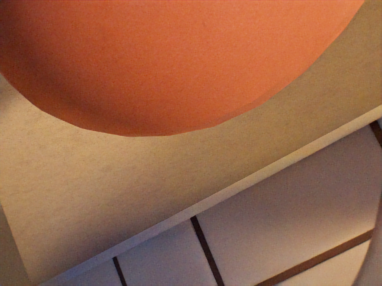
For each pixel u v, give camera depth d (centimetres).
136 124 11.0
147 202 36.0
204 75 10.0
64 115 11.3
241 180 38.9
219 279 39.1
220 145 32.3
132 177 31.6
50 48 10.0
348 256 36.2
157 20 9.4
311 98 31.3
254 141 33.7
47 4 9.7
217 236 39.4
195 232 40.2
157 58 9.7
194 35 9.6
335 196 37.1
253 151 35.1
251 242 38.5
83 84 10.3
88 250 40.1
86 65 10.0
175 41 9.6
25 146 24.4
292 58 10.6
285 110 31.4
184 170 33.6
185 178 34.8
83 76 10.1
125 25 9.5
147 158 30.1
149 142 28.5
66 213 32.6
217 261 39.2
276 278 37.8
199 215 40.1
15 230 32.1
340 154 37.4
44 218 32.1
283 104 30.6
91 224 35.7
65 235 35.7
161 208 38.0
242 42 9.8
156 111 10.6
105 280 41.9
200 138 30.4
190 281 39.6
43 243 35.6
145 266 40.9
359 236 36.3
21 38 10.2
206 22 9.5
